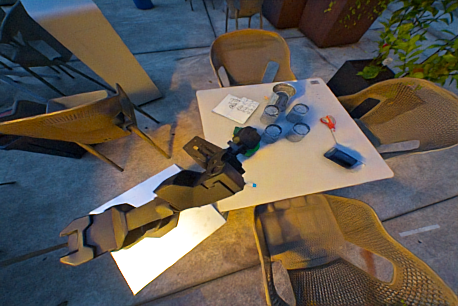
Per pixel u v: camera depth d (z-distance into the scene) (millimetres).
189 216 633
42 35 1087
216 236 1070
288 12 2225
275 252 677
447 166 1405
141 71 1274
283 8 2154
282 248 686
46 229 1049
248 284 956
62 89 1657
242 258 1017
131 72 1237
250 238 1073
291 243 698
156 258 563
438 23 2617
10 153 1294
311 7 2092
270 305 403
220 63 981
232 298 922
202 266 989
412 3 1060
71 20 834
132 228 231
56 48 1197
